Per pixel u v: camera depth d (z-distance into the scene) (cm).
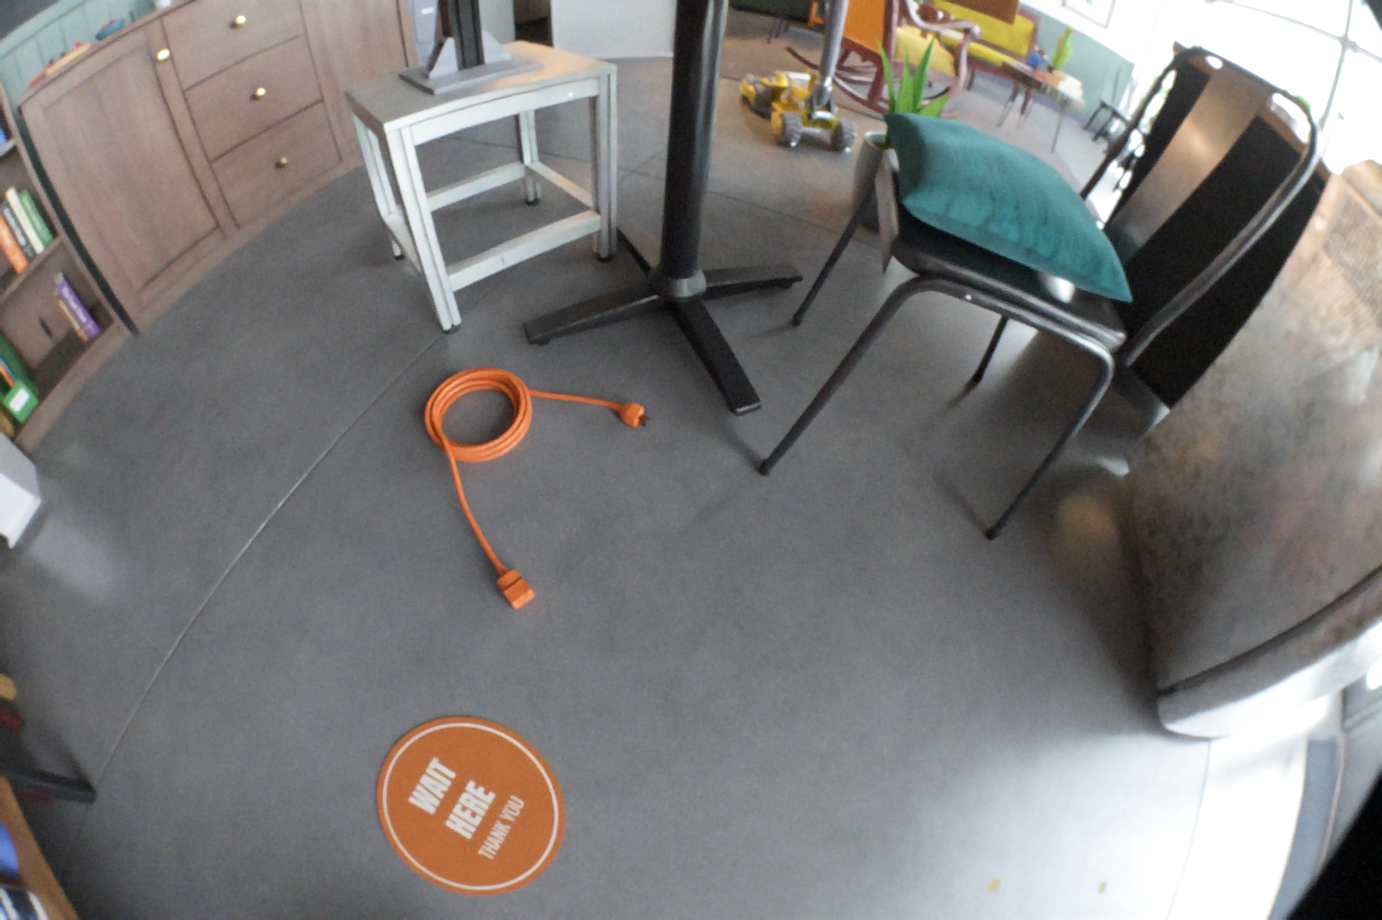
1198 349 72.7
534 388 90.9
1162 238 73.1
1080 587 65.0
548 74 74.9
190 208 100.7
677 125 70.9
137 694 45.9
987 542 72.2
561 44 241.6
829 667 60.9
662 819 48.2
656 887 42.1
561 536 73.1
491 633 63.2
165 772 39.3
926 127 51.0
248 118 104.2
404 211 76.5
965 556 70.8
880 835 44.7
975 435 86.7
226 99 94.0
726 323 103.4
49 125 46.0
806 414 67.1
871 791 49.0
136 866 24.8
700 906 40.2
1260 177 39.8
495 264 95.0
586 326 96.6
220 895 28.9
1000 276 44.9
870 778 50.2
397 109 66.0
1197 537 49.9
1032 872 35.0
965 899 35.3
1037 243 40.7
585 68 77.5
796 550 72.3
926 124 51.8
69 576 54.7
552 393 89.2
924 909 35.8
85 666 44.9
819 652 62.3
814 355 98.5
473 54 75.8
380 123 63.0
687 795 50.3
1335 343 20.0
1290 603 22.7
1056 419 90.0
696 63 61.7
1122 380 99.8
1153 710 46.6
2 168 45.5
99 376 90.1
